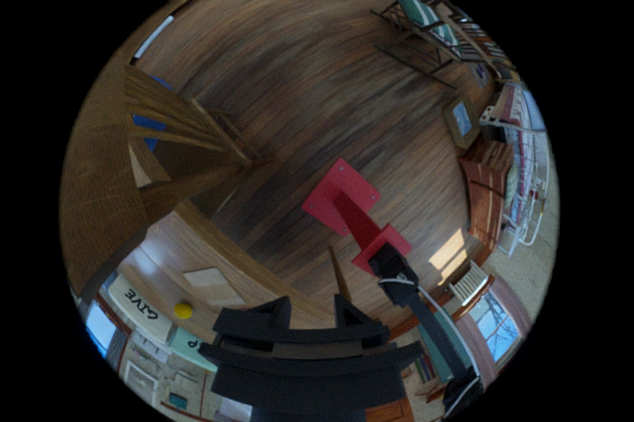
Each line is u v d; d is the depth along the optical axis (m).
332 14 0.451
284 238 1.091
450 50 0.248
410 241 1.206
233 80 0.652
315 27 0.519
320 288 1.331
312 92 0.734
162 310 0.325
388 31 0.496
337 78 0.701
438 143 0.872
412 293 0.282
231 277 0.248
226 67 0.602
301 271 1.227
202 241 0.215
